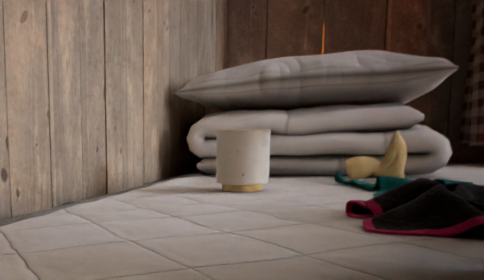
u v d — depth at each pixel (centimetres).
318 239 34.9
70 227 43.2
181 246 33.9
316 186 75.6
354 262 28.8
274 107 107.8
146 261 29.8
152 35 103.0
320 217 46.5
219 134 70.4
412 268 27.0
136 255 31.5
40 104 63.1
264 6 168.9
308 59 101.6
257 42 171.6
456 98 146.3
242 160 67.9
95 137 79.1
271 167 99.7
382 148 88.6
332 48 160.7
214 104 112.3
